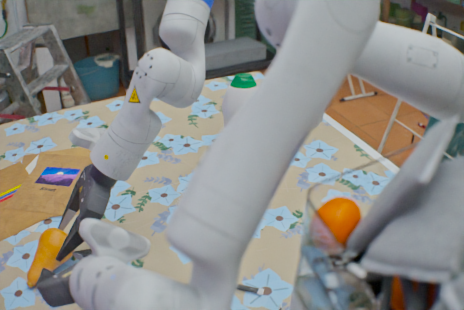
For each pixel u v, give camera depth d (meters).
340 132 1.110
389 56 0.424
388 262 0.254
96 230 0.468
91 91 2.950
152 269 0.715
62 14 2.496
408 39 0.425
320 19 0.319
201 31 0.619
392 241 0.263
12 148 1.068
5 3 2.771
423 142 0.294
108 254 0.474
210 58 2.646
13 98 2.944
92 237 0.465
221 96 1.307
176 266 0.722
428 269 0.222
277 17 0.363
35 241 0.767
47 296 0.489
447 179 0.284
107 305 0.328
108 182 0.650
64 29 2.553
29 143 1.088
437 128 0.285
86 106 1.272
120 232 0.486
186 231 0.323
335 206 0.346
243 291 0.672
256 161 0.324
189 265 0.724
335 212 0.342
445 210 0.250
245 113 0.329
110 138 0.620
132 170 0.649
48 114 1.235
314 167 0.973
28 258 0.727
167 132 1.121
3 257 0.725
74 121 1.189
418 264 0.229
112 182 0.656
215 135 1.103
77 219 0.640
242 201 0.323
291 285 0.680
